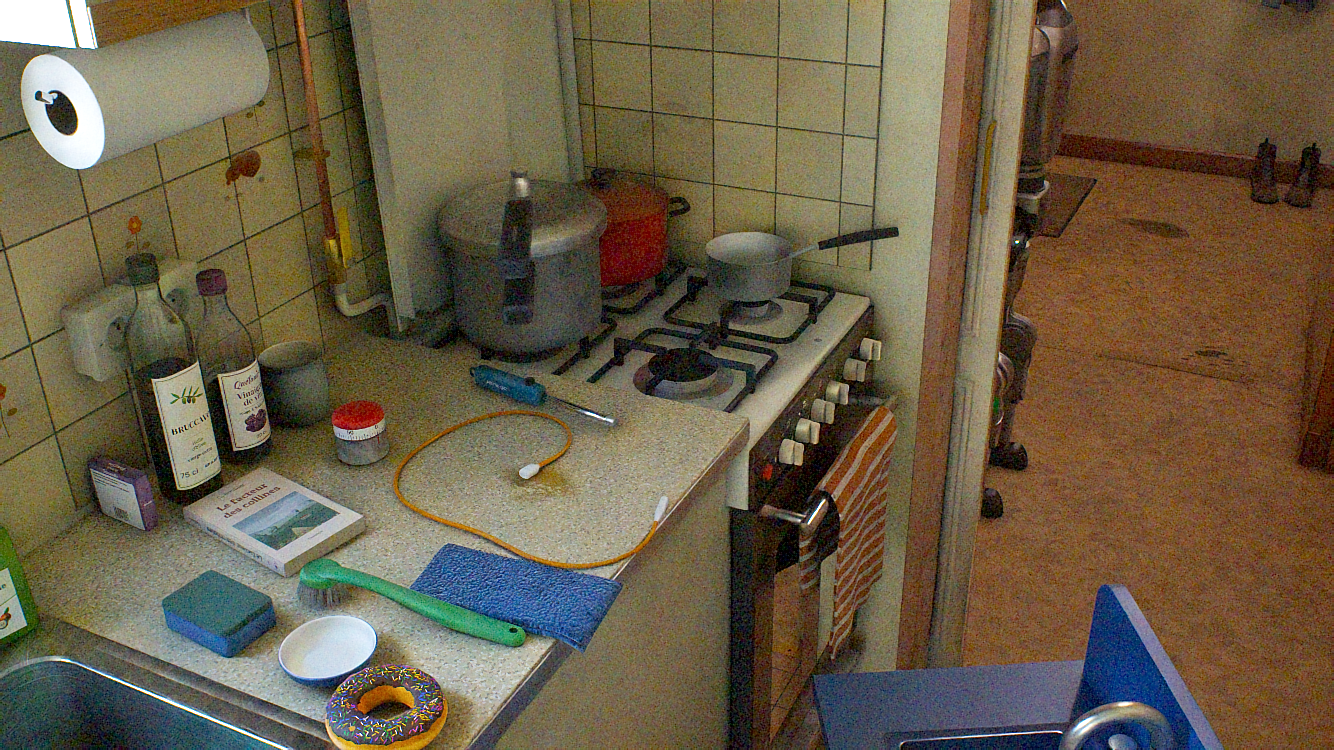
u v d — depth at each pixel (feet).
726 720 6.049
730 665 5.942
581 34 6.658
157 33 4.023
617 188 6.437
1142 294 13.322
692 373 5.654
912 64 5.964
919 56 5.933
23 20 3.179
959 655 7.876
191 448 4.573
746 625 5.766
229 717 3.645
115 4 3.125
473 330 5.792
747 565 5.610
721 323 6.109
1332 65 15.560
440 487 4.749
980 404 7.065
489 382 5.391
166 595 4.183
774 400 5.585
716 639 5.646
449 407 5.304
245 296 5.199
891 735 4.934
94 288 4.494
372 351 5.795
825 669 7.035
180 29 4.091
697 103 6.529
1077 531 9.489
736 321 6.302
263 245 5.237
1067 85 8.524
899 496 7.042
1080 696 5.111
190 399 4.516
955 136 6.018
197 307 4.787
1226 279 13.633
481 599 4.077
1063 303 13.157
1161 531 9.461
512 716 3.762
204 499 4.595
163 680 3.793
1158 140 16.901
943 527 7.514
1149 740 4.569
